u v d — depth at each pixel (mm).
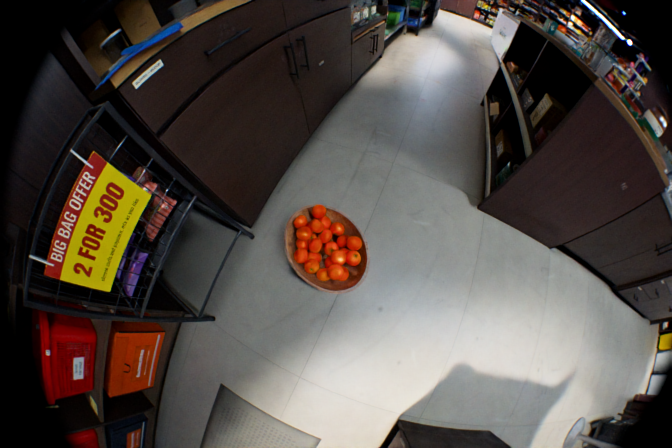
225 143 551
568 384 562
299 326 819
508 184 733
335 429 641
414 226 971
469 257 909
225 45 347
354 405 688
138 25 186
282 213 1007
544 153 499
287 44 547
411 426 598
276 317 832
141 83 209
